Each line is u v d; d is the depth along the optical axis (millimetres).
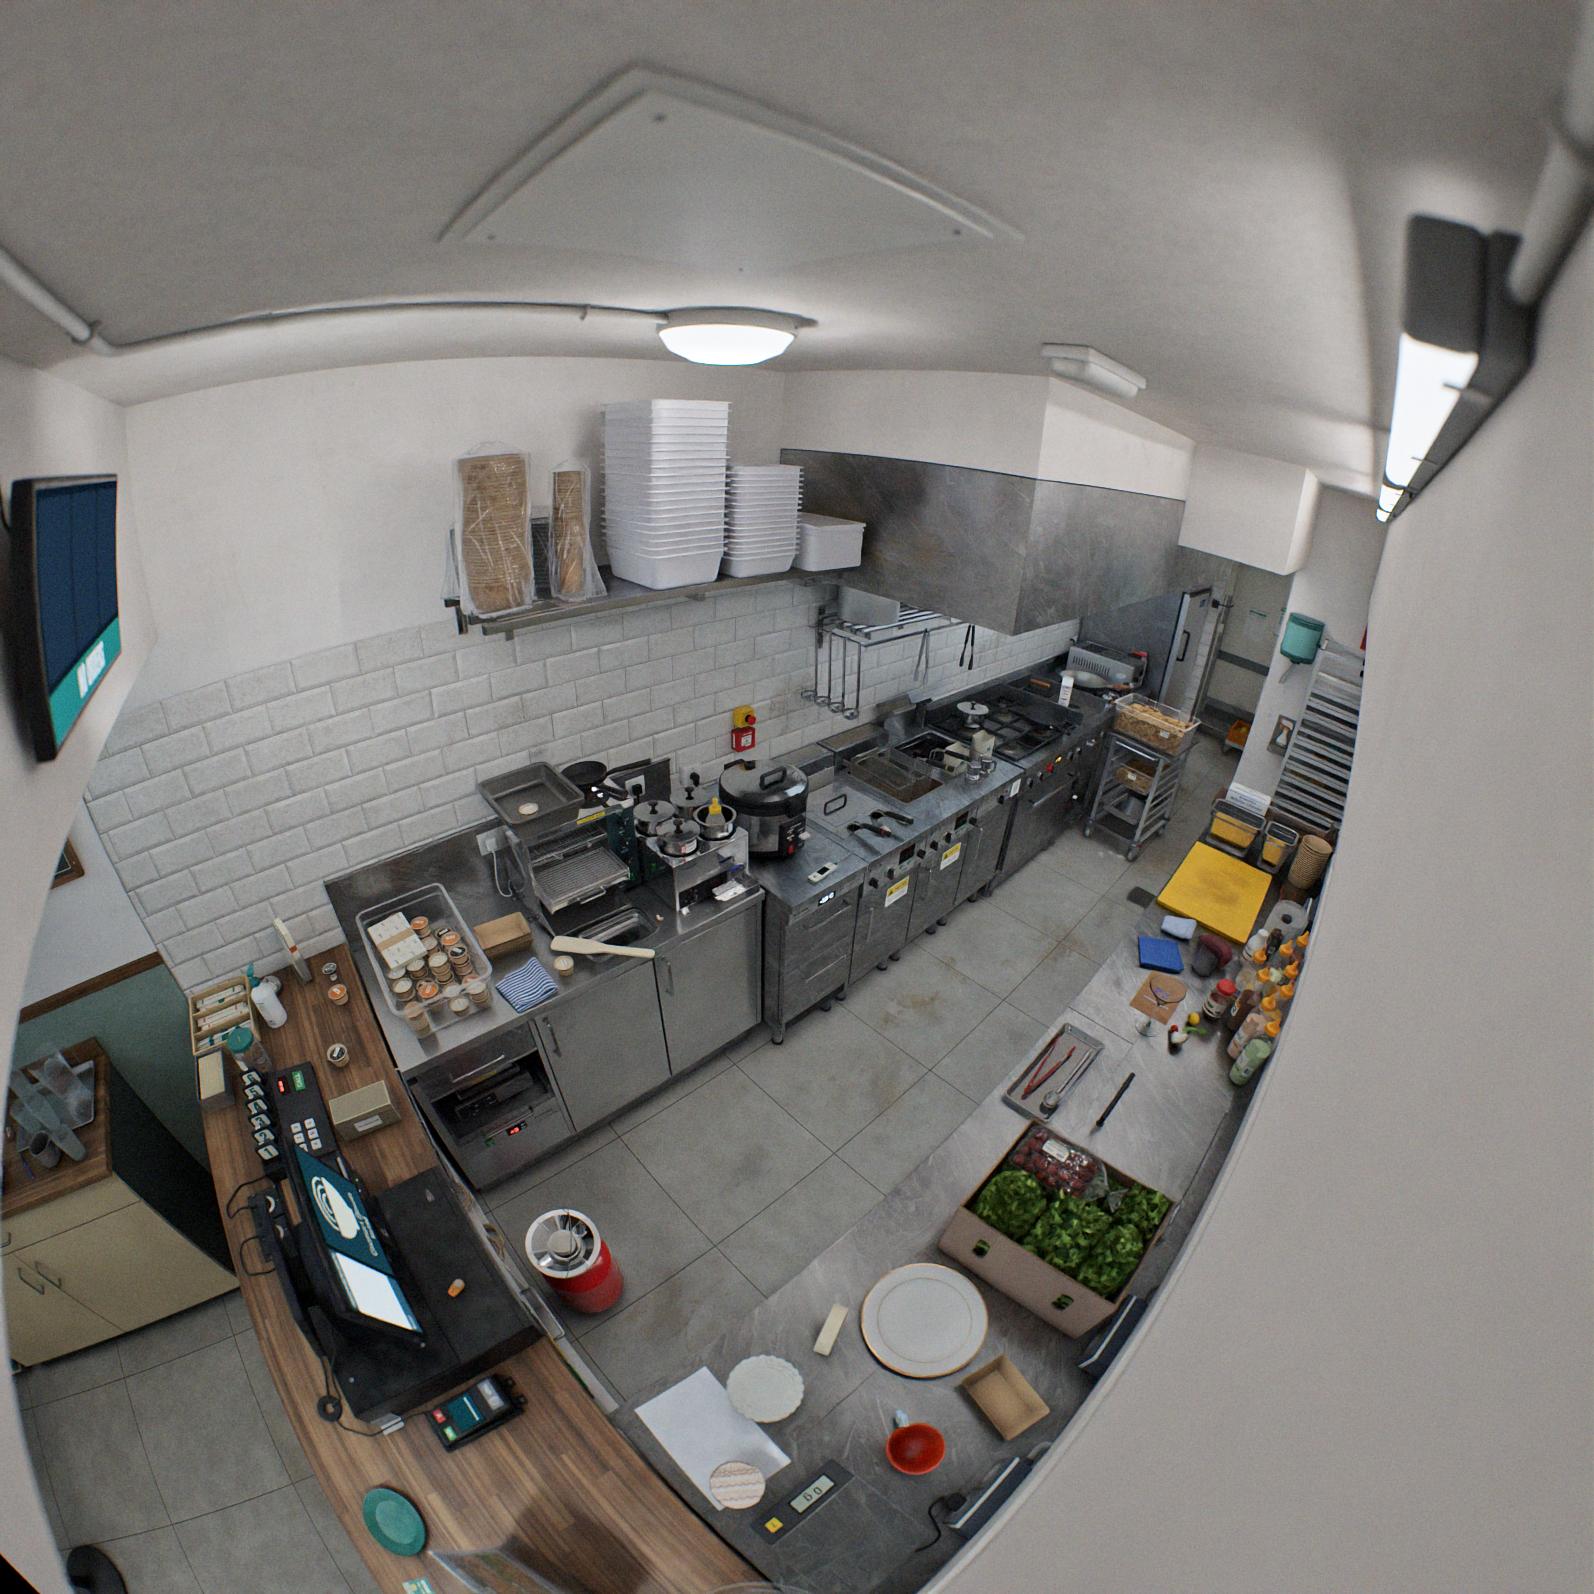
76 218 147
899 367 1818
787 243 610
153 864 1232
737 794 2406
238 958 1502
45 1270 628
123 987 1192
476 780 1998
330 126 213
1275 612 5509
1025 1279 1064
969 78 248
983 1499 677
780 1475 768
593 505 1925
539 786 2116
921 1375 955
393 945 1736
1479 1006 120
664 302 974
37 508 312
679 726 2560
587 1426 777
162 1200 1062
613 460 1667
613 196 441
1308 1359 91
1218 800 2819
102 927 1119
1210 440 2359
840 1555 596
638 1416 843
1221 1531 59
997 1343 1029
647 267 734
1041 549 1873
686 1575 541
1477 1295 54
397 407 1359
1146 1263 1170
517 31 178
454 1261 950
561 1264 1442
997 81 246
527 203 428
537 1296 1099
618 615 2168
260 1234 881
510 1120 1859
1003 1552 126
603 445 1857
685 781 2632
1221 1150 1432
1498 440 271
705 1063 2664
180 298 397
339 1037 1466
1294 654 3387
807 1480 748
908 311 989
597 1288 1512
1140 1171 1353
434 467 1512
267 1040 1382
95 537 514
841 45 224
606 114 289
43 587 352
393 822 1818
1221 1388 118
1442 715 312
